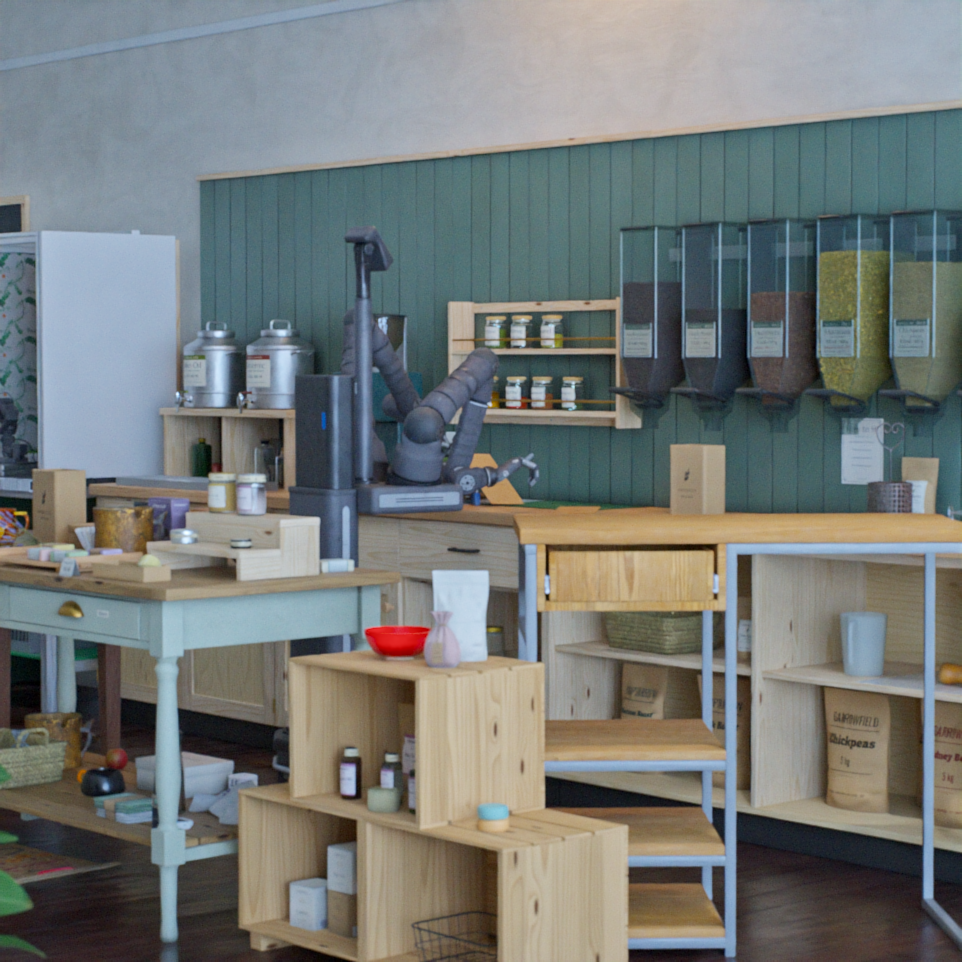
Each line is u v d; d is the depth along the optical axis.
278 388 8.863
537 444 8.159
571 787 7.498
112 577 5.937
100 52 10.074
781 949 5.707
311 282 9.047
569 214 8.012
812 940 5.795
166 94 9.766
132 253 9.477
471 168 8.363
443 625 5.383
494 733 5.361
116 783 6.418
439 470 7.207
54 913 6.092
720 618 7.341
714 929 5.636
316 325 9.032
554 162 8.050
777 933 5.866
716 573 5.620
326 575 6.029
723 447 7.009
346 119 8.916
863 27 7.111
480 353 7.393
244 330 9.368
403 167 8.627
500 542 7.589
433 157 8.483
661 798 7.211
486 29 8.331
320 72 9.021
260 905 5.760
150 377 9.554
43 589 6.147
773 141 7.339
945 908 6.130
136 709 9.279
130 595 5.782
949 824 6.550
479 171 8.328
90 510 10.273
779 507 7.370
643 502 7.798
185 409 9.224
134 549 6.407
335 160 8.973
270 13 9.200
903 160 6.973
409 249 8.618
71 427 9.324
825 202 7.194
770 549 5.589
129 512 6.396
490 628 7.823
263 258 9.261
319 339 9.021
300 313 9.102
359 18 8.840
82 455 9.361
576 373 8.008
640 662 7.731
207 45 9.546
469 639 5.481
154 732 9.046
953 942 5.773
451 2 8.461
